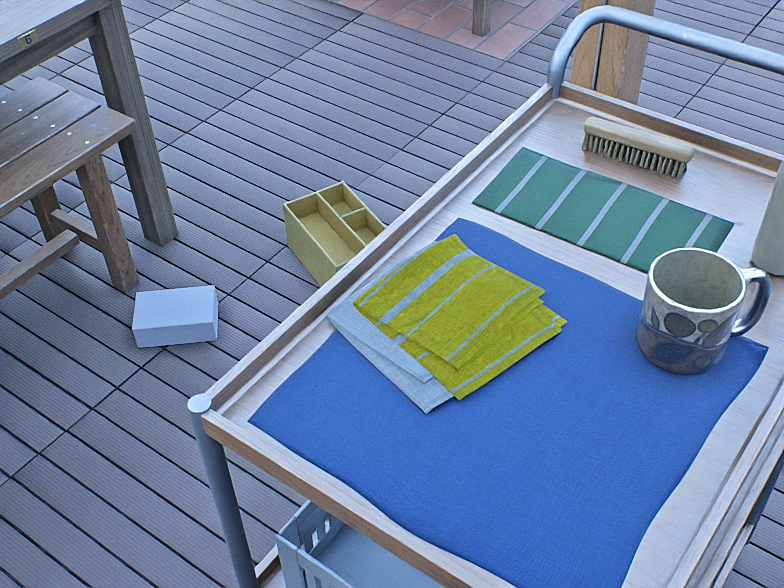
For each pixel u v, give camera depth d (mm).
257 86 3098
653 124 1321
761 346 1038
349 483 926
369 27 3356
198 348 2280
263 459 930
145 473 2027
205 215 2637
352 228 2425
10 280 2269
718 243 1156
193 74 3160
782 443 1362
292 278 2446
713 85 3033
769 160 1246
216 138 2896
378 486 922
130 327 2342
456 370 1011
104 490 1999
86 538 1918
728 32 3262
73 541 1914
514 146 1313
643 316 1004
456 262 1124
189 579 1847
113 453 2067
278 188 2715
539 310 1081
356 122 2937
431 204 1208
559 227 1185
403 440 961
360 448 955
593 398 993
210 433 974
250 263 2490
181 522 1939
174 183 2744
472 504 906
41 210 2427
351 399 1001
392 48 3246
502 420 976
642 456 940
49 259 2339
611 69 1836
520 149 1303
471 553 868
